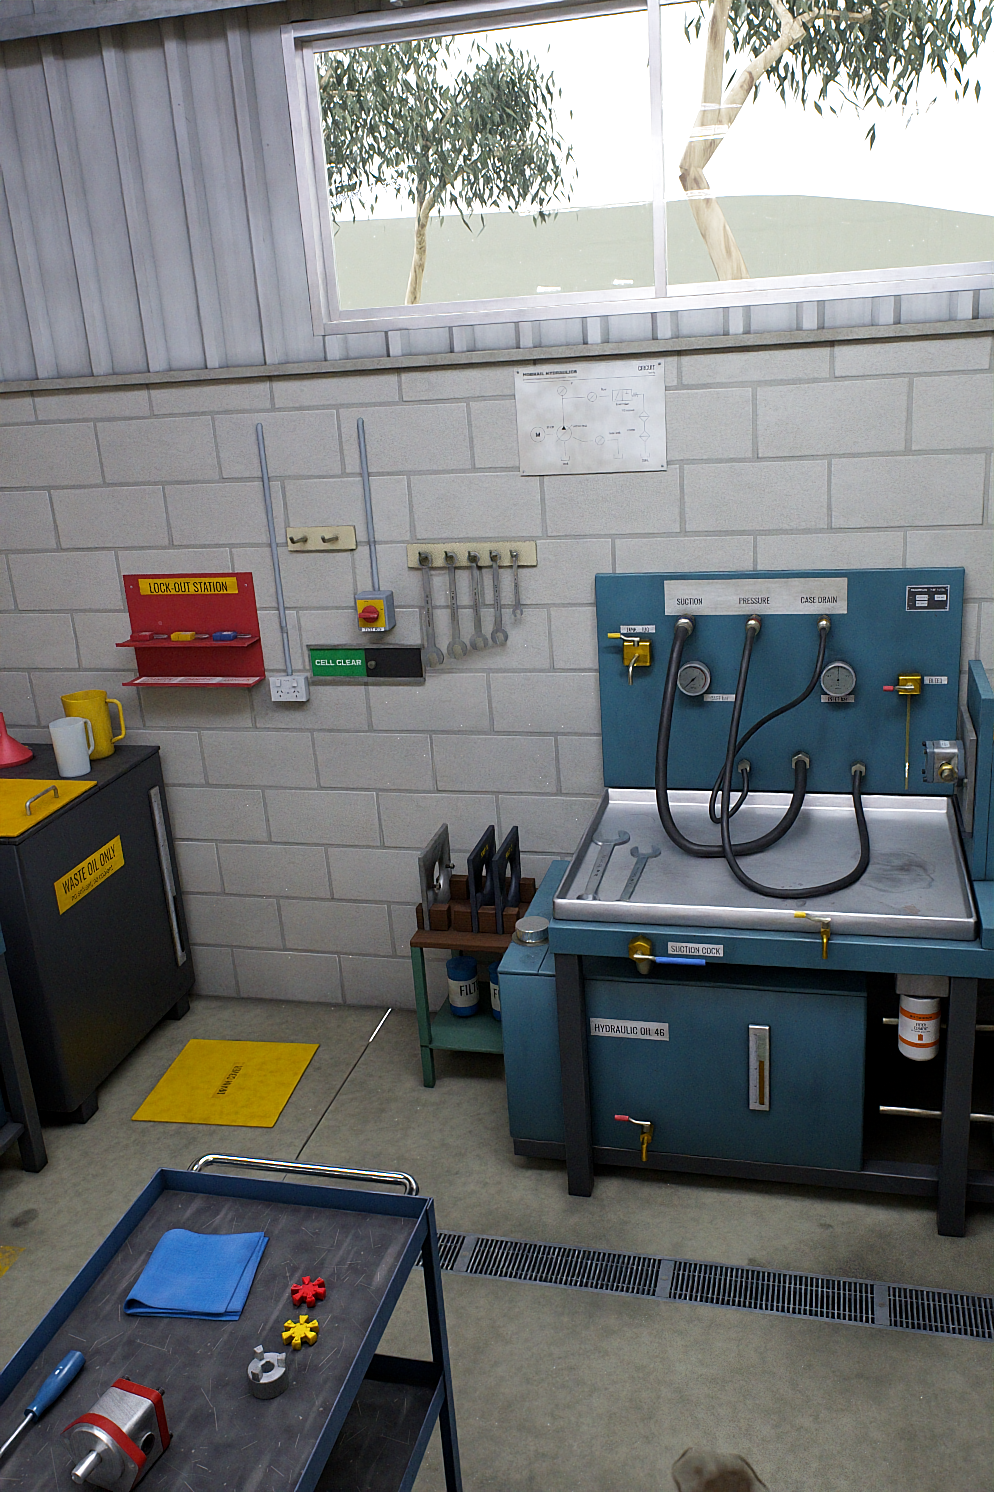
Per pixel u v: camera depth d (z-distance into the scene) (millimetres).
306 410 3754
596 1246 3191
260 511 3892
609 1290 3045
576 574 3713
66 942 3714
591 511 3642
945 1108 3030
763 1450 2593
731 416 3464
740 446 3483
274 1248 2060
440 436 3679
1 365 3950
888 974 3879
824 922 2942
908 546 3459
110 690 4231
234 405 3802
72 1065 3754
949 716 3536
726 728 3705
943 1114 3049
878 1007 3921
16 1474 1678
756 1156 3276
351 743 4074
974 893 3040
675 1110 3291
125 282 3766
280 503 3868
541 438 3604
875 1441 2595
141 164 3641
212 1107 3872
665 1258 3135
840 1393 2714
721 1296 3003
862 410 3376
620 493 3605
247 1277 1985
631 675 3551
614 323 3463
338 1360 1827
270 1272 2008
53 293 3833
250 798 4235
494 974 3896
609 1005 3238
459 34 3384
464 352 3558
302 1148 3987
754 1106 3216
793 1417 2664
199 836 4332
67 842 3711
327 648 3980
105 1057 3924
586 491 3627
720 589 3578
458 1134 3670
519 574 3754
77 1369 1821
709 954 3044
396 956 4296
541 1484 2552
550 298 3538
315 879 4275
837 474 3443
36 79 3636
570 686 3829
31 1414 1749
